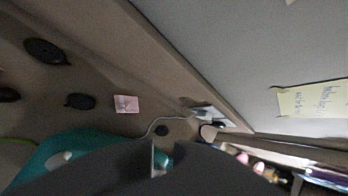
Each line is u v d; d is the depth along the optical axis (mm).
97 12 113
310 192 798
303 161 369
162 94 285
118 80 228
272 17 83
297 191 814
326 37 84
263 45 104
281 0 74
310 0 70
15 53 152
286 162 552
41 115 178
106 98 223
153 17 113
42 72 169
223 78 168
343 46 86
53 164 84
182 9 98
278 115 221
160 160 181
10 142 166
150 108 281
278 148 380
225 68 148
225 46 118
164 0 96
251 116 269
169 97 289
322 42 88
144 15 115
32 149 180
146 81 239
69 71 185
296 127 246
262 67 128
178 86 212
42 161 102
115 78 224
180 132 356
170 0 94
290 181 1825
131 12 106
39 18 153
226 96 217
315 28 81
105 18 117
